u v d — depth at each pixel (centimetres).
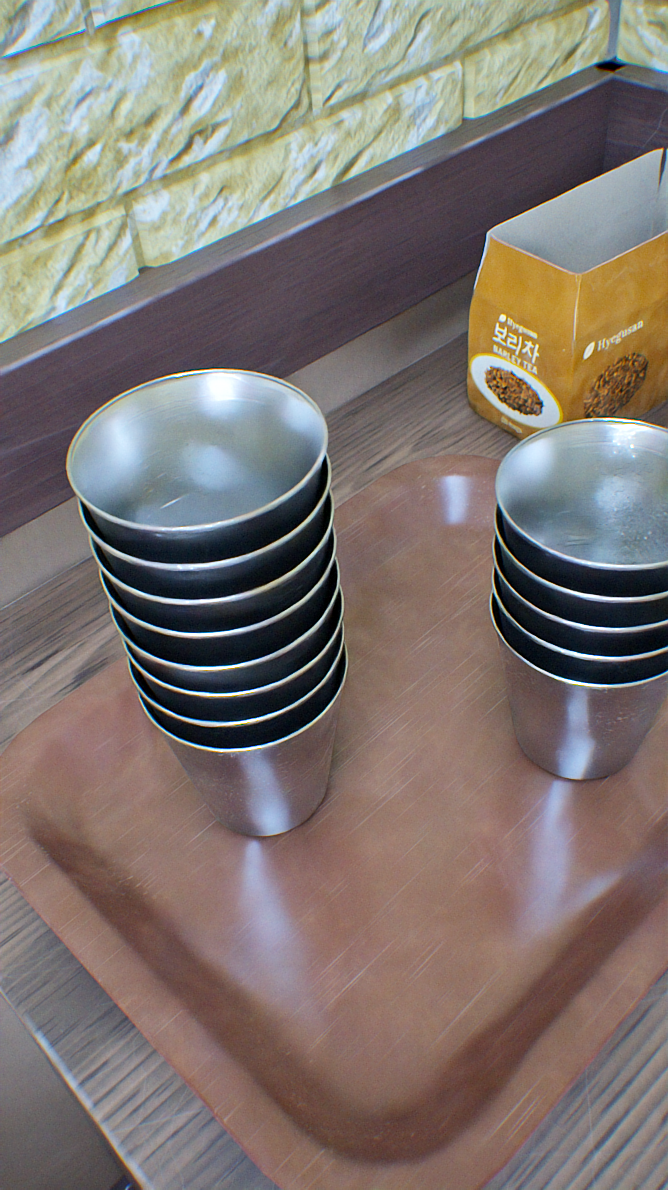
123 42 43.5
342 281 56.0
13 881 37.2
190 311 50.0
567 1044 31.7
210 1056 32.3
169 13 44.8
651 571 31.0
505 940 36.2
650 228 60.9
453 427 57.7
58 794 40.9
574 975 33.9
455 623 46.9
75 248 46.5
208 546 27.8
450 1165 29.6
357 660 45.8
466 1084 32.2
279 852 39.3
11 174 42.8
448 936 36.5
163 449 33.2
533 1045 31.9
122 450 32.1
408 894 37.7
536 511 37.2
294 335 55.6
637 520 37.4
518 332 52.2
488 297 52.8
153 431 32.7
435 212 58.4
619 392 54.2
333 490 54.6
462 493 51.4
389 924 36.9
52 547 54.0
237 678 31.5
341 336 58.1
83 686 43.3
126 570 29.4
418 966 35.8
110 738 42.7
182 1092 33.7
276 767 35.3
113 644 47.9
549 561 31.9
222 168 50.1
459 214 59.8
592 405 53.3
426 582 48.9
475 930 36.5
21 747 41.3
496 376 55.1
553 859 38.3
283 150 51.8
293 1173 29.8
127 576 29.7
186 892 38.4
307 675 33.0
